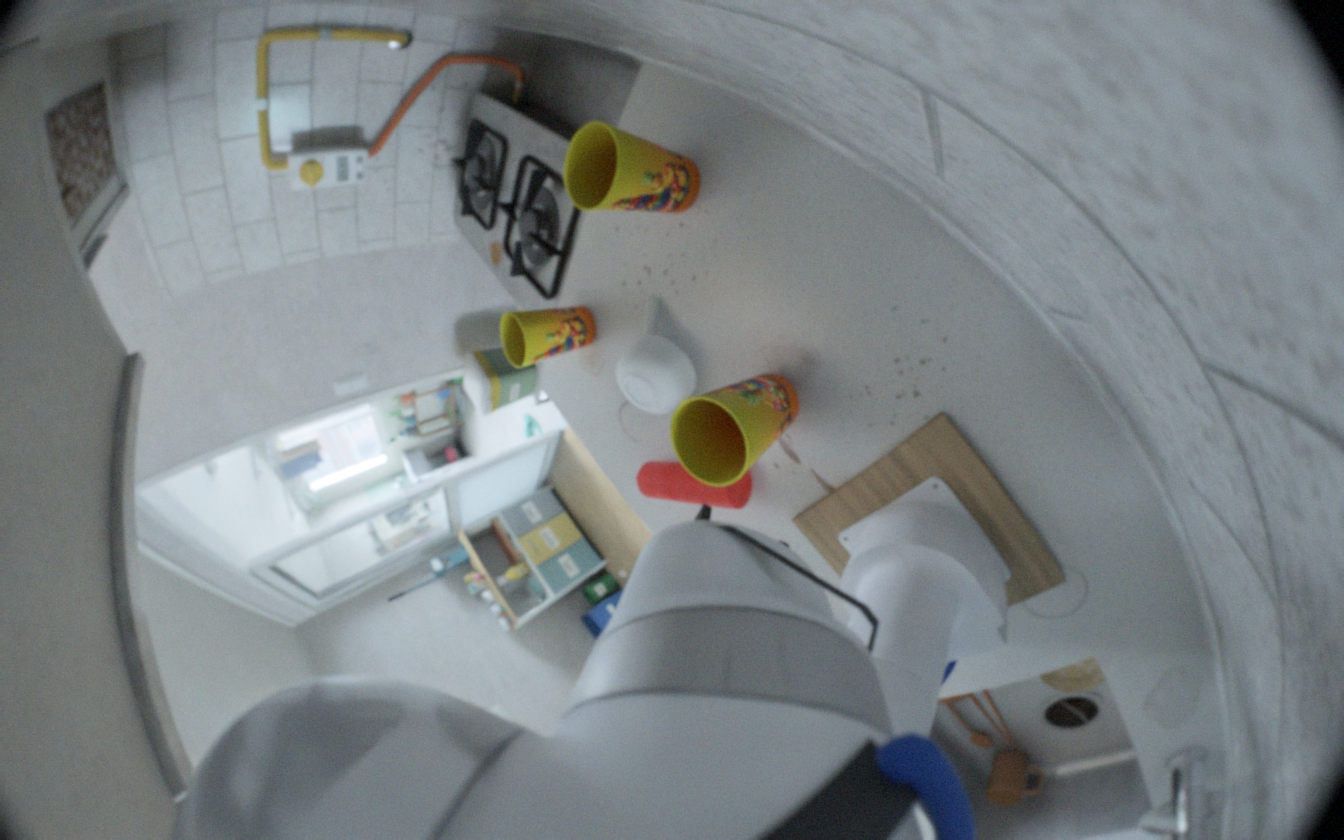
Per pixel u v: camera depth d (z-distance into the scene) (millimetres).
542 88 648
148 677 76
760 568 97
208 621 860
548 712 2204
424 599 2320
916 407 276
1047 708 370
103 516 90
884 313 269
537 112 615
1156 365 58
